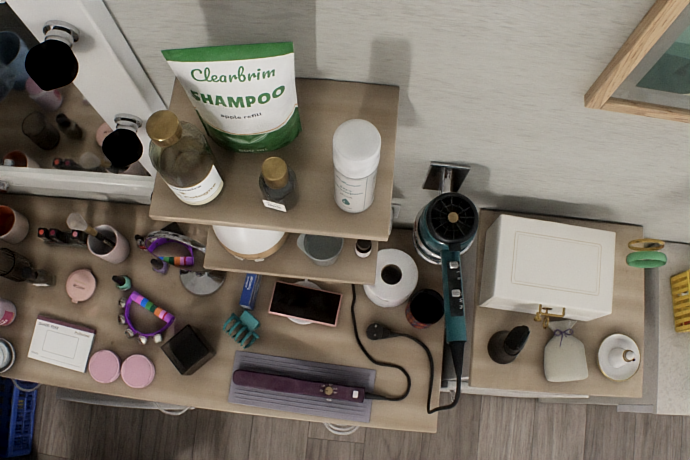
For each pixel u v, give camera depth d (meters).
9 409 2.088
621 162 0.922
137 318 1.397
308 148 0.764
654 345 1.265
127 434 2.072
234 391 1.351
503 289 1.064
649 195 1.042
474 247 1.260
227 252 1.061
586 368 1.116
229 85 0.613
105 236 1.370
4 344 1.383
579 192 1.076
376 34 0.672
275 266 1.053
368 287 1.300
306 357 1.367
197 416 2.081
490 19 0.615
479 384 1.145
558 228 1.086
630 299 1.171
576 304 1.053
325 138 0.766
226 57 0.583
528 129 0.858
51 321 1.389
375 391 1.345
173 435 2.068
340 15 0.643
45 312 1.406
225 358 1.371
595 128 0.823
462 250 1.008
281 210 0.732
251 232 0.948
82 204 1.465
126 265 1.427
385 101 0.776
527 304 1.085
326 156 0.761
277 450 2.048
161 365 1.371
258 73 0.602
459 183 1.086
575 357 1.115
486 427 2.044
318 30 0.676
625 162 0.920
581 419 2.037
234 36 0.704
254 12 0.652
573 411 2.045
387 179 0.752
